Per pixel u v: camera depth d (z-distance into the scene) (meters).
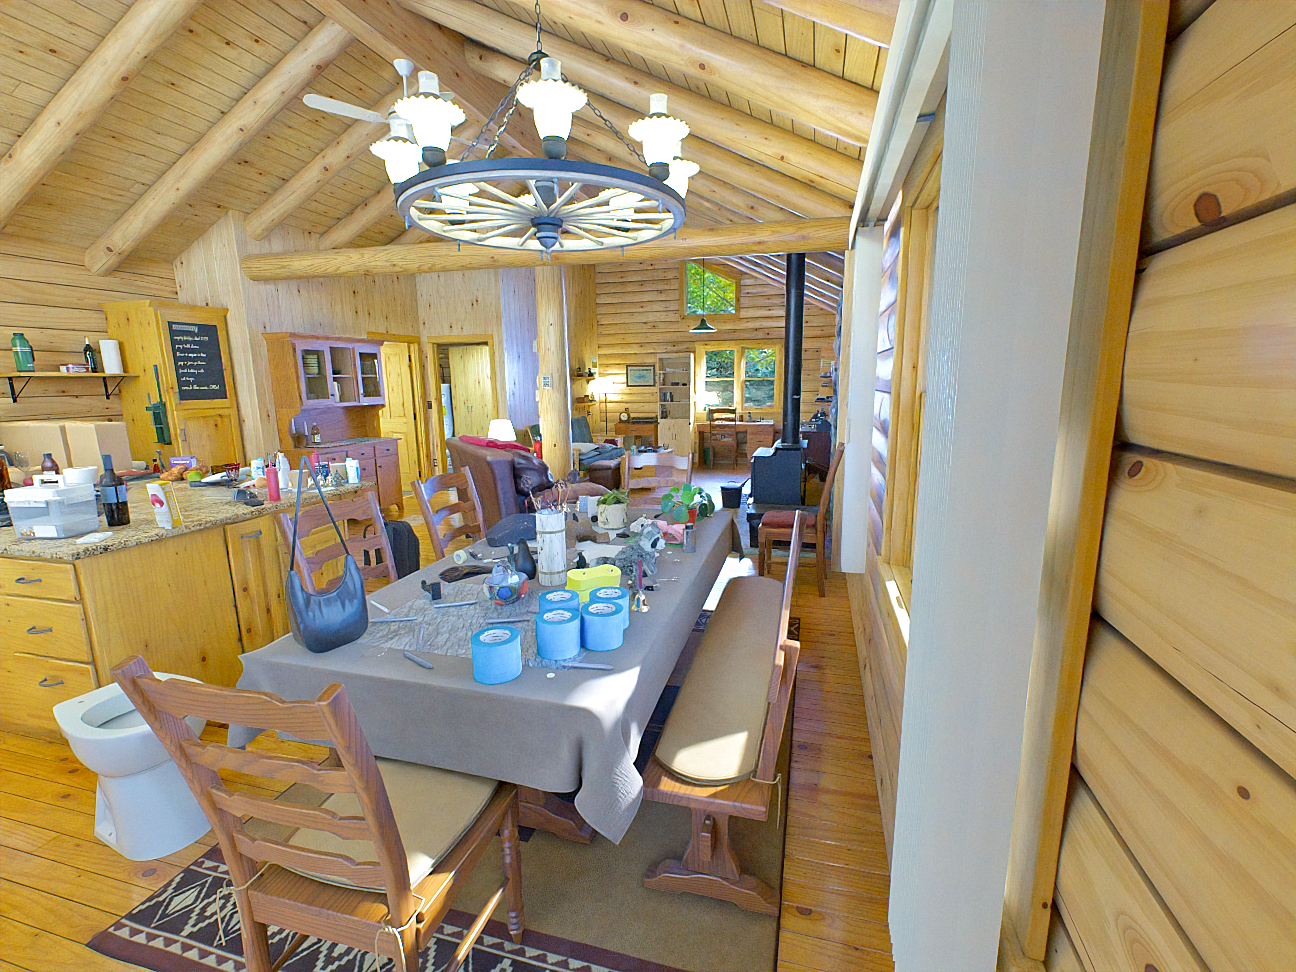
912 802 0.711
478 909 1.688
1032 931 0.641
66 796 2.187
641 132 2.086
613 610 1.700
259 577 2.892
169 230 5.187
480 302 7.558
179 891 1.761
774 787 2.173
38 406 4.655
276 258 5.306
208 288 5.519
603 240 2.834
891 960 1.531
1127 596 0.521
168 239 5.284
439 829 1.320
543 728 1.389
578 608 1.773
